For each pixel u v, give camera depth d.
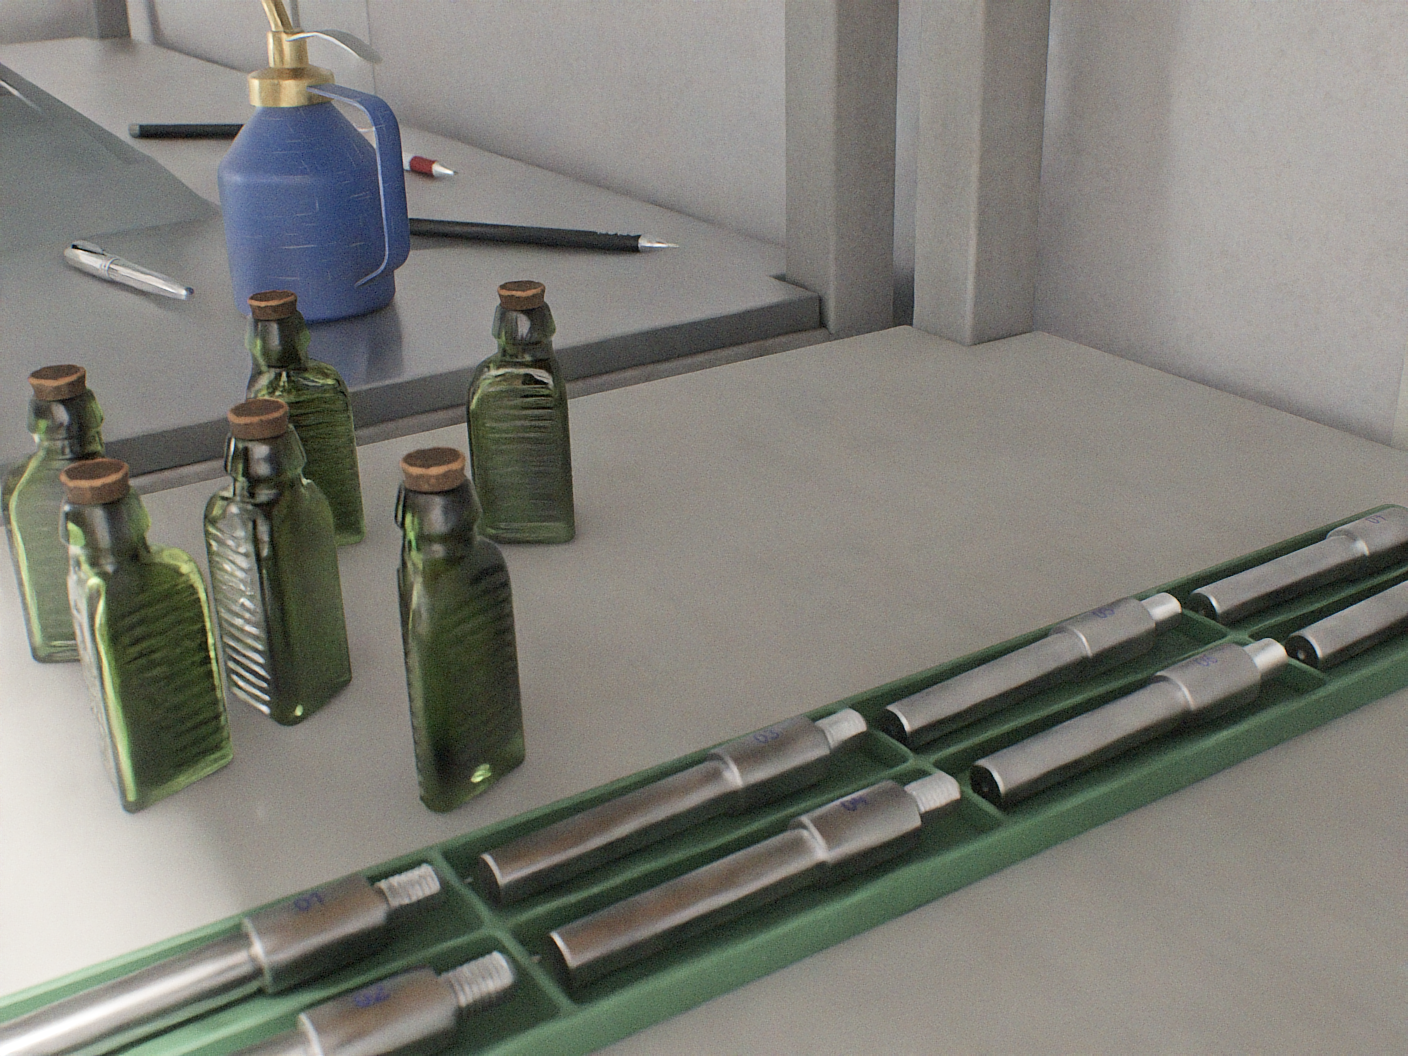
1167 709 0.396
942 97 0.698
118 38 1.893
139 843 0.377
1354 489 0.556
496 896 0.345
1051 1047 0.308
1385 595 0.445
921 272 0.738
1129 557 0.510
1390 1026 0.311
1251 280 0.670
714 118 0.975
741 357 0.782
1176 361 0.715
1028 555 0.513
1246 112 0.652
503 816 0.385
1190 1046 0.307
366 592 0.499
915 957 0.334
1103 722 0.388
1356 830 0.371
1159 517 0.538
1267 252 0.660
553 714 0.428
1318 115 0.624
